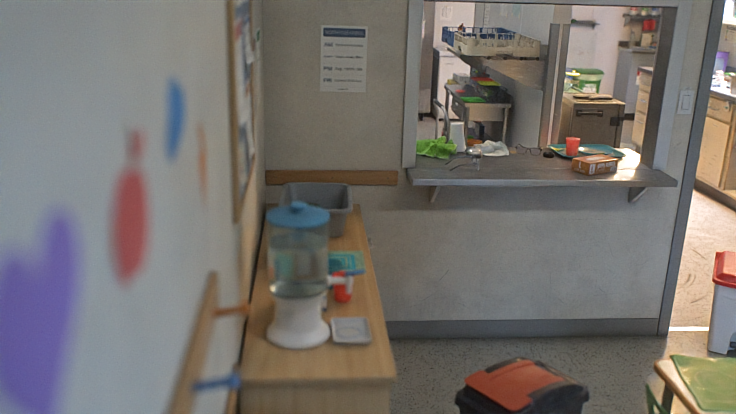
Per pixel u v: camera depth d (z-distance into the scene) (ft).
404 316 12.370
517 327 12.582
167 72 3.391
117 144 2.500
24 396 1.665
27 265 1.686
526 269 12.283
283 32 10.751
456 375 11.403
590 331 12.726
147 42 2.965
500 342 12.453
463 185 11.032
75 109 2.046
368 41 10.893
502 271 12.258
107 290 2.380
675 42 11.234
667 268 12.487
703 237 17.752
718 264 12.473
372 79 11.074
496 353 12.093
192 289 4.151
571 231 12.133
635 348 12.397
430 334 12.485
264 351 6.972
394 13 10.797
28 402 1.691
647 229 12.236
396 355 11.932
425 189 11.693
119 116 2.526
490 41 16.160
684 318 13.536
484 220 11.943
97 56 2.259
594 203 12.010
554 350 12.247
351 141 11.348
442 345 12.294
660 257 12.420
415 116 11.261
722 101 20.104
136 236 2.755
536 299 12.476
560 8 15.752
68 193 1.988
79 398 2.089
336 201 10.889
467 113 18.571
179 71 3.710
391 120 11.296
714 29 11.228
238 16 6.456
